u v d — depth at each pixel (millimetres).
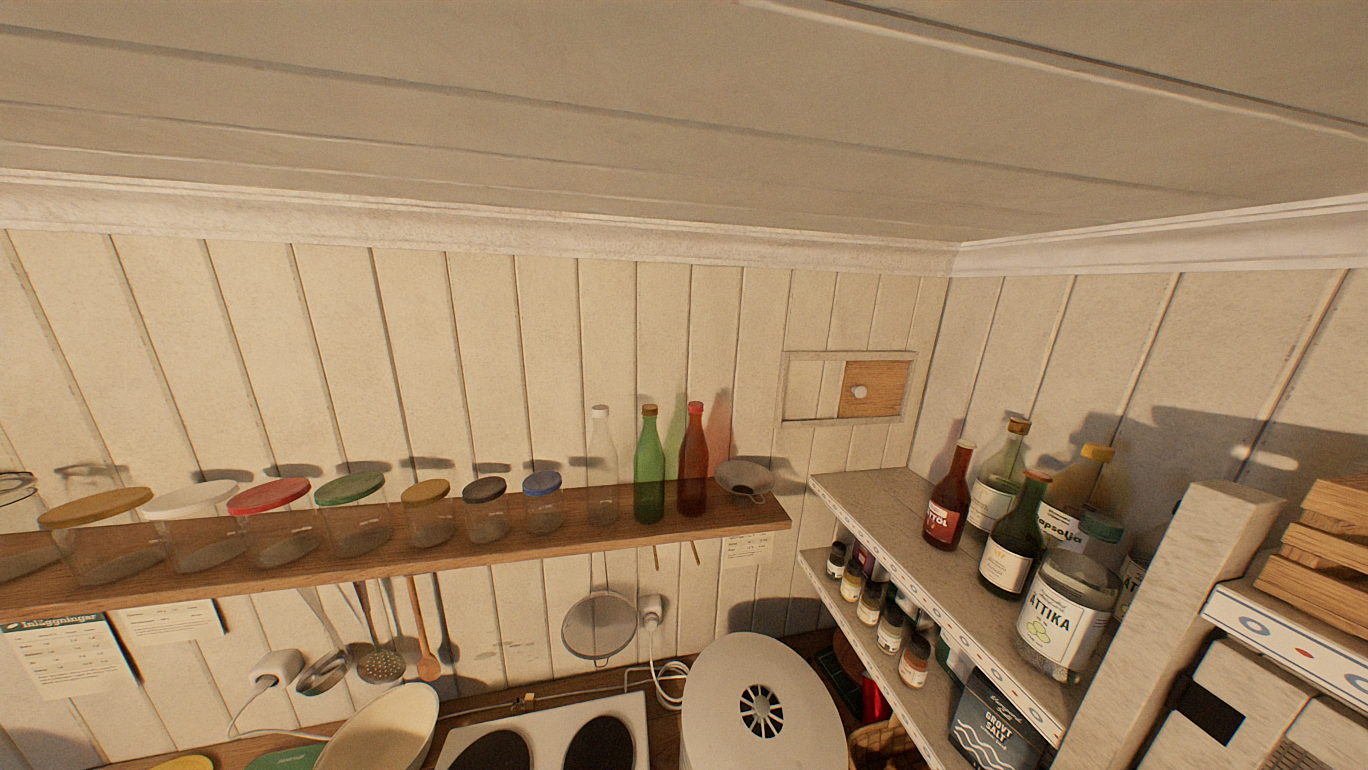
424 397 670
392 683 829
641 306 707
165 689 721
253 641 732
